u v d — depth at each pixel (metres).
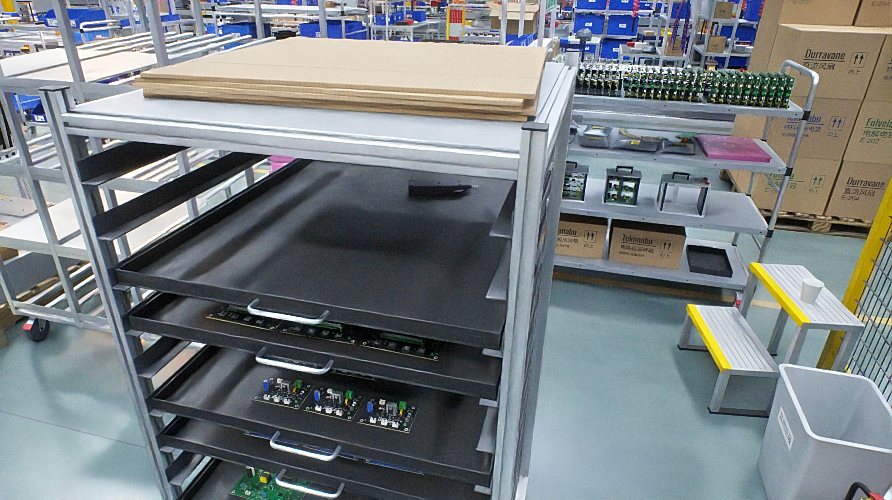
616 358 2.757
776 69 4.044
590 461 2.172
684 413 2.418
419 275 0.982
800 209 4.122
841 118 3.803
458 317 0.864
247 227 1.153
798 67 2.790
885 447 1.786
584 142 3.044
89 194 0.873
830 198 4.039
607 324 3.024
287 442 1.117
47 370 2.611
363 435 1.016
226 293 0.888
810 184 4.030
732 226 2.949
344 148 0.710
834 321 2.178
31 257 3.004
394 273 0.987
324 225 1.168
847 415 2.014
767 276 2.499
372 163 0.708
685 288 3.385
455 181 1.354
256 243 1.086
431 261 1.030
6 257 2.902
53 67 2.423
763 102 2.761
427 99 0.788
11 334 2.861
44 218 2.396
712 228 2.981
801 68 2.749
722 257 3.363
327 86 0.822
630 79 2.921
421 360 0.916
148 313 1.017
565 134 1.370
